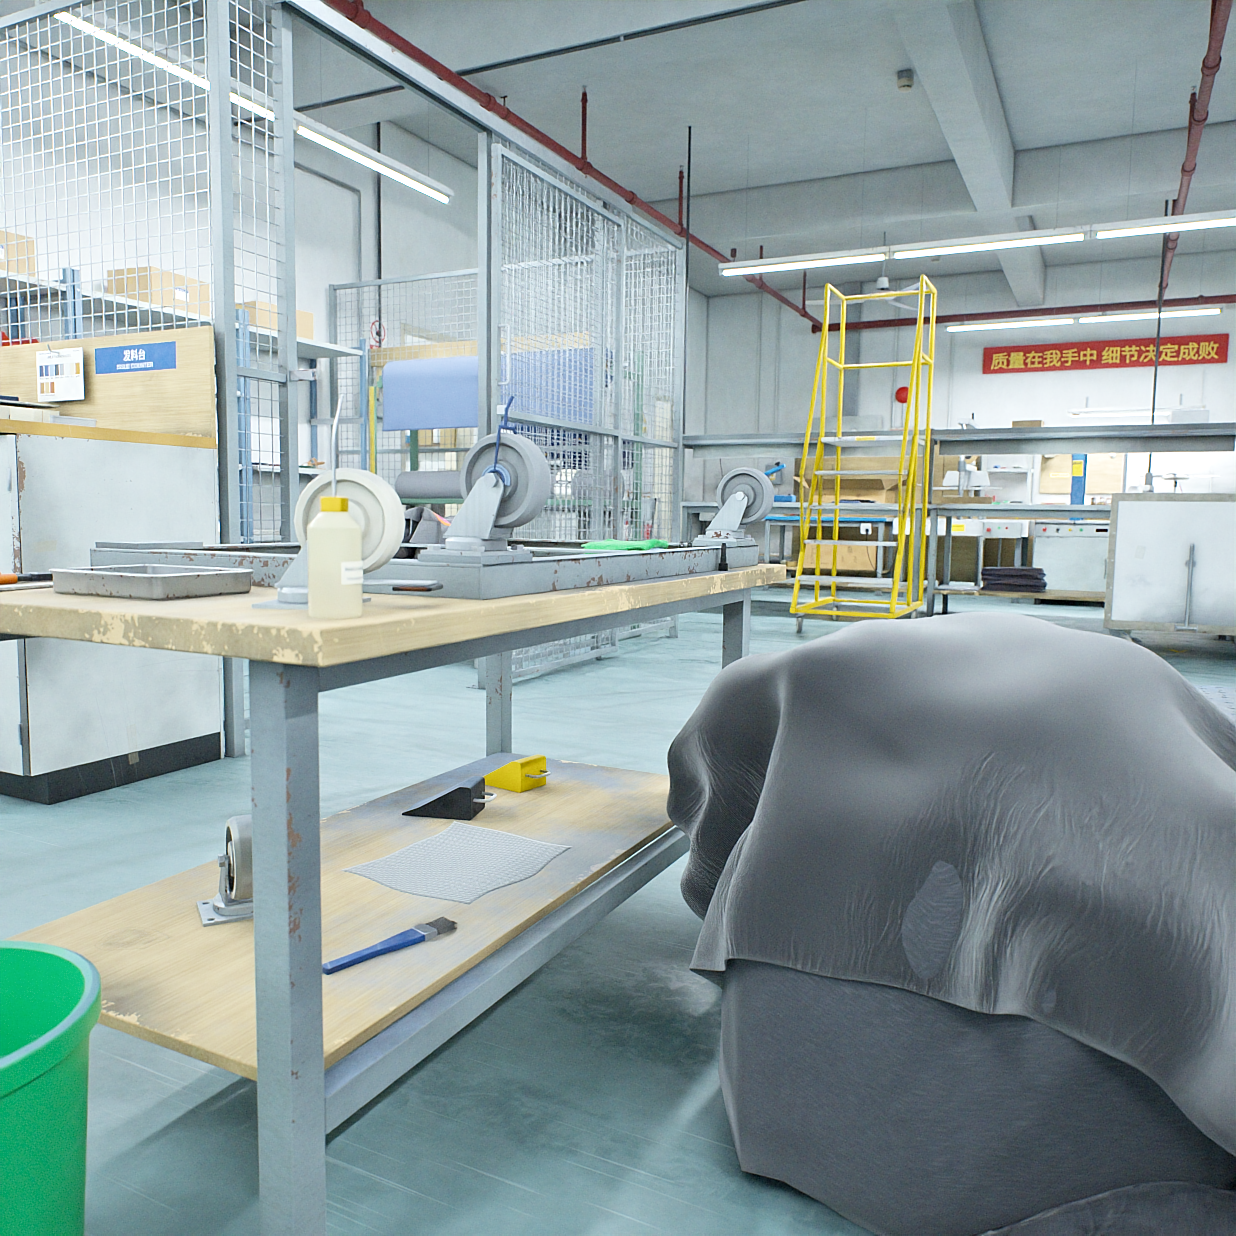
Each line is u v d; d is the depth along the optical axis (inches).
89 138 200.81
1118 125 277.01
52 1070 27.81
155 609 34.29
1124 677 41.22
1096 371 426.76
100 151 203.10
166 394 109.42
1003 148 272.49
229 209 106.33
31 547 89.67
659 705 144.89
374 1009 39.18
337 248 265.46
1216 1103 31.65
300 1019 32.92
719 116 274.63
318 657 29.62
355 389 274.72
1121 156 285.14
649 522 424.93
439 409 226.32
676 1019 55.00
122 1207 39.65
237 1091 47.64
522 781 69.60
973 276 445.71
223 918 47.28
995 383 445.14
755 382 494.70
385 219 281.93
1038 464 439.88
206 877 52.90
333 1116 34.65
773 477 491.44
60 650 92.70
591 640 187.46
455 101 136.35
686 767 50.47
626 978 59.76
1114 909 33.51
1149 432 235.88
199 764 107.79
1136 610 198.59
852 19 180.39
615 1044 52.32
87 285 202.17
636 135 289.29
